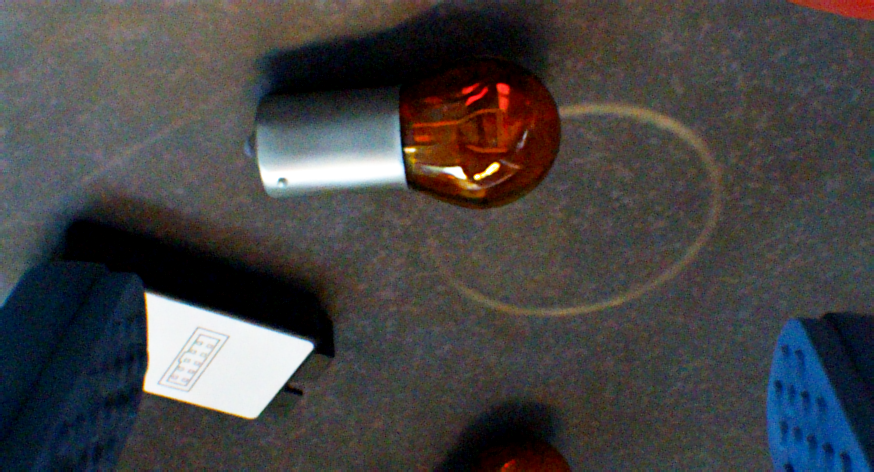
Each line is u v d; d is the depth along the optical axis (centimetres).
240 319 21.3
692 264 23.0
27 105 18.9
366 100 18.2
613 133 20.4
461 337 23.9
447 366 24.5
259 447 25.9
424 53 18.9
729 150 21.0
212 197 20.6
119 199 20.5
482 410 25.7
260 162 18.1
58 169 19.9
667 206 21.8
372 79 19.1
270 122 18.1
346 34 18.5
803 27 19.2
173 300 20.8
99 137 19.5
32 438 9.8
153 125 19.4
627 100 19.9
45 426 10.0
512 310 23.5
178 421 25.0
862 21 19.2
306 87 19.1
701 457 27.8
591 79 19.6
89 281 12.0
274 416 25.2
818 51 19.6
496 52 19.0
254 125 19.6
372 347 23.9
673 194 21.6
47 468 9.9
